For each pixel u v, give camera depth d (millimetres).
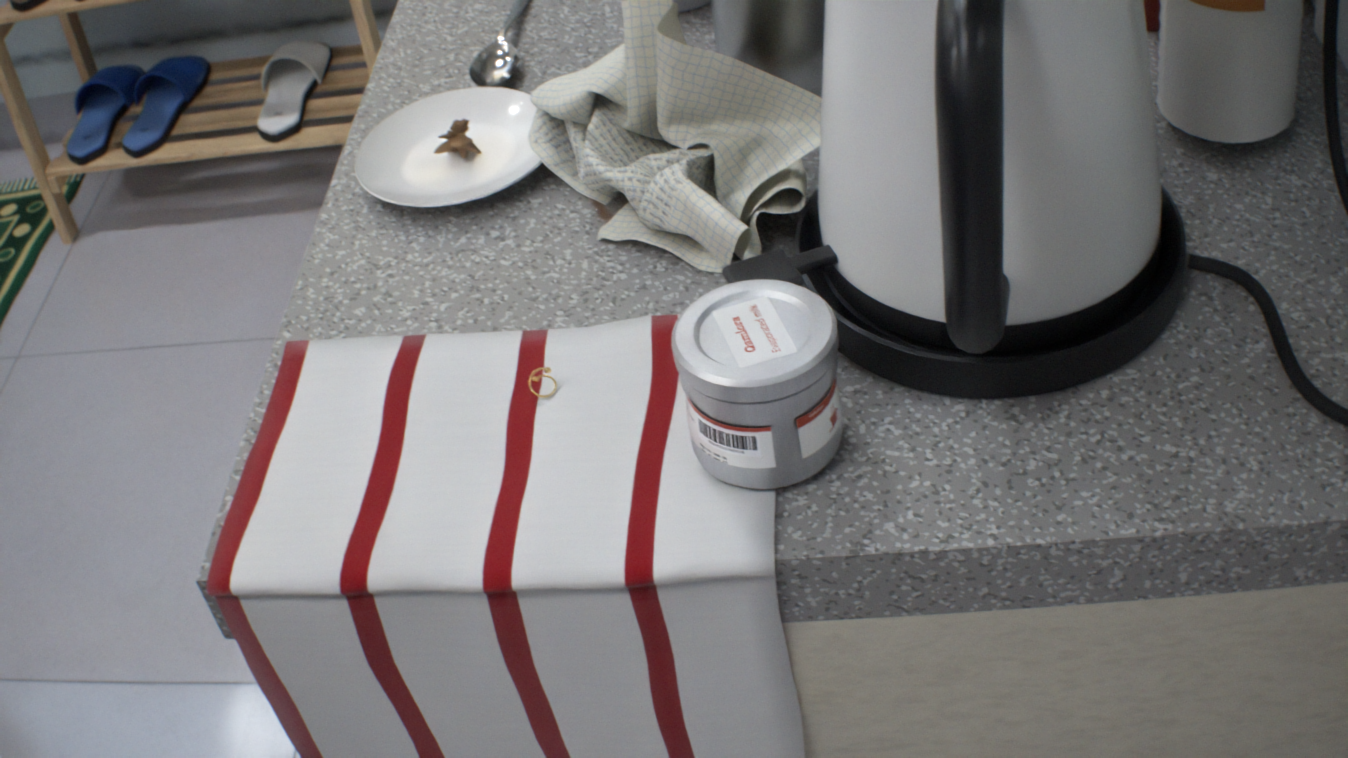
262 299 2326
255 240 2439
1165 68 809
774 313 668
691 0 978
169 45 2614
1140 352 713
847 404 715
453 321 791
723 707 713
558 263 815
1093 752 738
